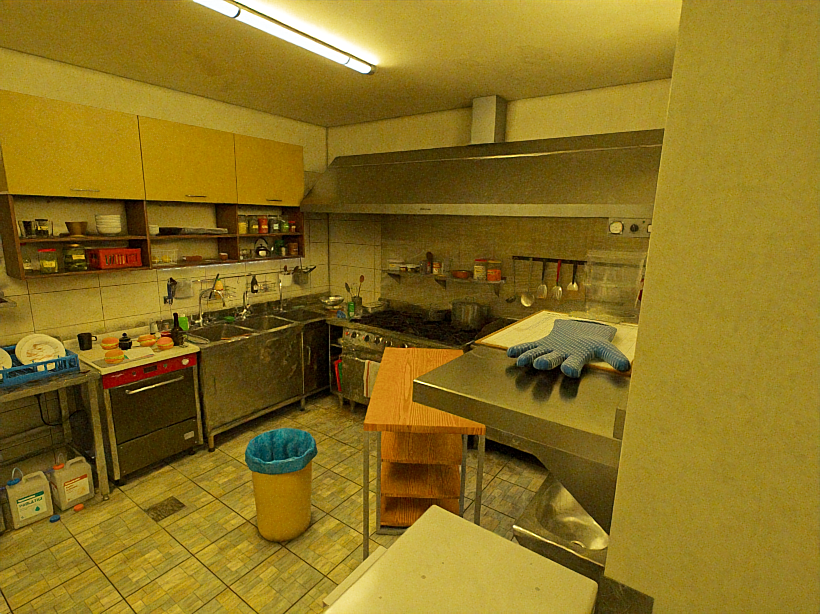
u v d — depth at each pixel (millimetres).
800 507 298
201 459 3186
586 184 2656
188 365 3057
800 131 270
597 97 3056
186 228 3347
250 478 2971
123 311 3246
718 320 309
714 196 300
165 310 3500
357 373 3776
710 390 319
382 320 3810
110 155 2763
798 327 284
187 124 3125
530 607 1081
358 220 4554
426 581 1151
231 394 3350
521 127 3402
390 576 1164
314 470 3081
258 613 1970
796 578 305
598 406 460
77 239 2701
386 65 2681
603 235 3163
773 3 268
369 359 3664
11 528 2457
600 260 3201
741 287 299
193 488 2849
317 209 3901
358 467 3130
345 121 4305
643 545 364
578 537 1496
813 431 288
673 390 333
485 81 2949
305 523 2469
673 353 329
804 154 270
